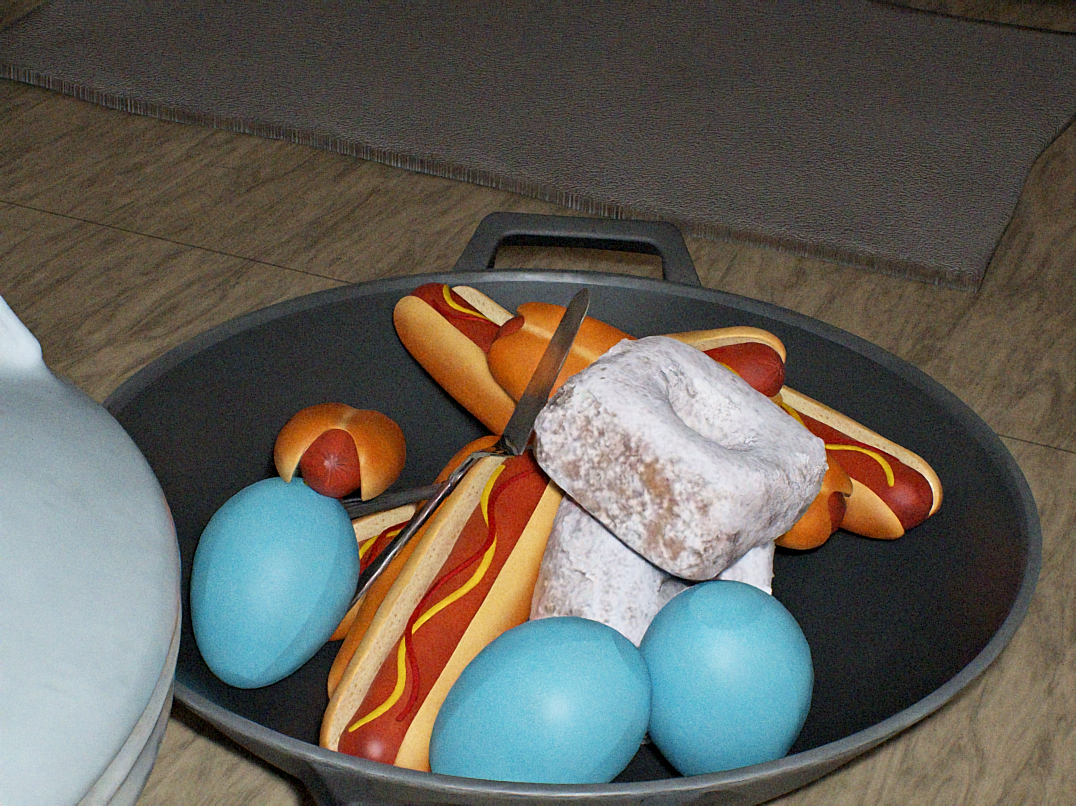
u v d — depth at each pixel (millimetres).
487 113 1281
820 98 1329
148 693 418
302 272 1084
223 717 610
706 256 1119
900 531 760
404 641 679
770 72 1371
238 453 823
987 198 1176
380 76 1339
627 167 1202
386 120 1257
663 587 722
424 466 865
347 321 871
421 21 1442
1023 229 1165
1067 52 1415
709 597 645
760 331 783
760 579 715
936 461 794
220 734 737
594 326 759
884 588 776
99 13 1417
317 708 735
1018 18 1512
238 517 704
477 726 627
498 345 756
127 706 408
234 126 1254
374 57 1372
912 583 765
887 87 1351
